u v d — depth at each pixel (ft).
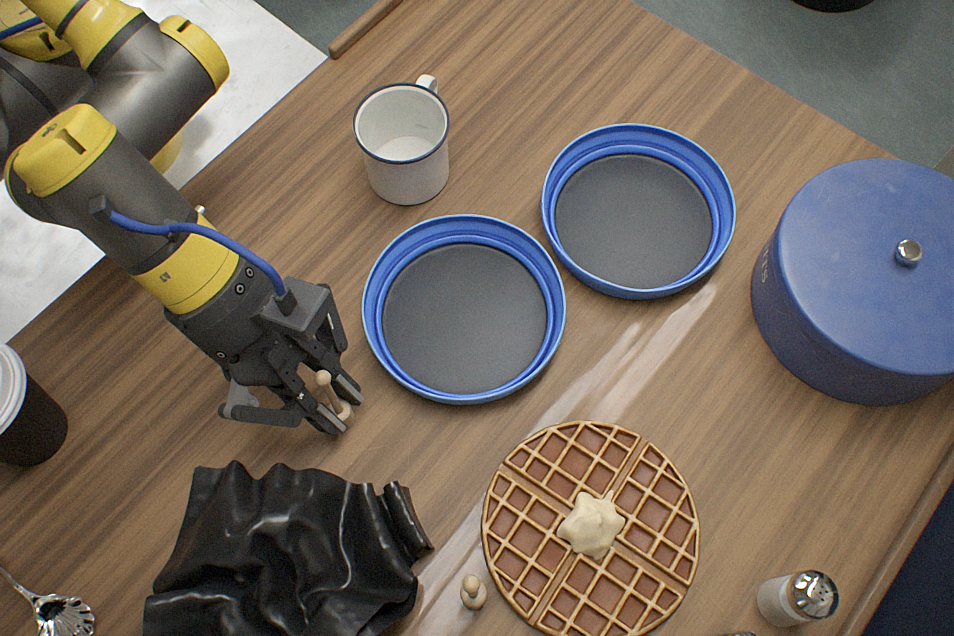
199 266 1.795
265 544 2.047
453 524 2.204
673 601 2.079
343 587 2.119
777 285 2.237
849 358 2.105
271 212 2.598
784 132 2.705
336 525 2.179
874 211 2.245
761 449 2.279
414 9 2.931
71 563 2.171
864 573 2.144
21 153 1.642
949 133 5.618
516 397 2.345
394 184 2.487
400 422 2.319
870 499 2.221
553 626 2.063
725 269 2.504
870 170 2.303
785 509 2.212
